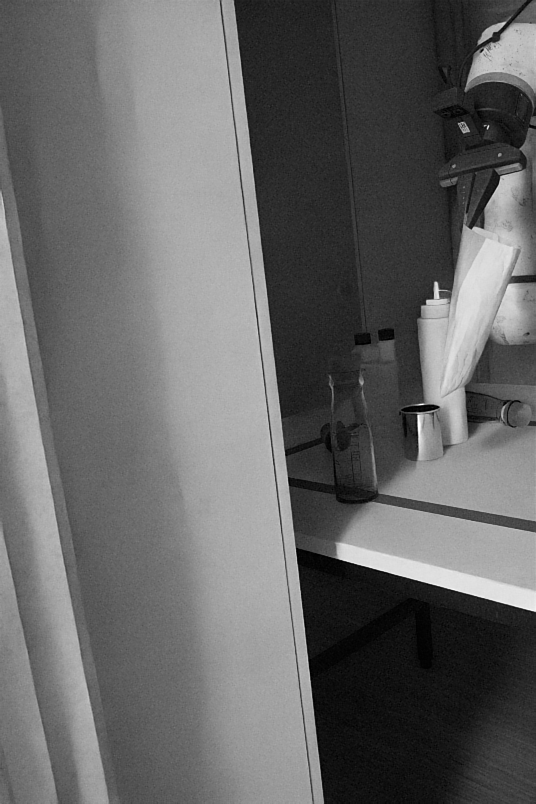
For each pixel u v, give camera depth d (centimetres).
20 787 54.5
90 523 66.5
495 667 207.0
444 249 274.8
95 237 65.0
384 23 245.4
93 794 60.1
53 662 57.1
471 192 105.5
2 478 53.6
